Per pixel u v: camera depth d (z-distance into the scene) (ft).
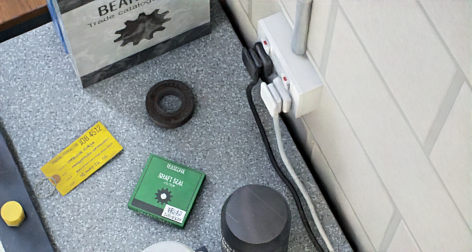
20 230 5.265
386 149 4.280
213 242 5.296
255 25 5.445
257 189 4.917
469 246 3.851
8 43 5.670
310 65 4.764
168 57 5.640
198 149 5.463
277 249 4.948
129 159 5.446
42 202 5.369
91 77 5.510
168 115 5.467
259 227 4.843
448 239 4.035
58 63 5.630
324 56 4.559
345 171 5.001
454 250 4.024
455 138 3.530
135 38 5.360
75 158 5.435
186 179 5.352
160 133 5.494
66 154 5.444
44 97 5.564
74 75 5.606
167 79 5.597
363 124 4.428
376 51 3.904
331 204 5.538
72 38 5.083
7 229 5.267
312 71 4.754
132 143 5.475
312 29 4.546
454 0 3.087
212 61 5.632
